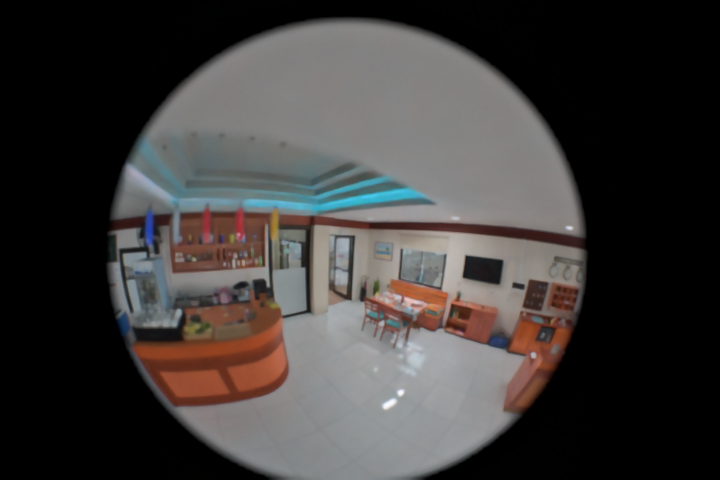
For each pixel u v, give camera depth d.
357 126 0.489
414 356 2.571
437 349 2.673
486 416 0.785
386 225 4.886
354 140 0.597
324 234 4.162
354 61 0.185
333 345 2.997
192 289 2.370
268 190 2.796
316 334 3.354
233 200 2.658
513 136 0.258
